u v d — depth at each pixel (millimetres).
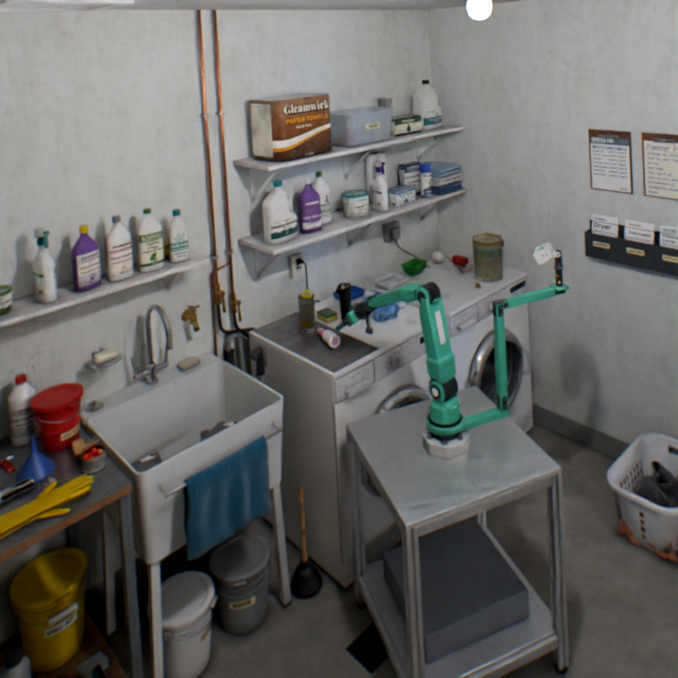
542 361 3590
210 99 2929
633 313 3189
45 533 1861
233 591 2391
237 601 2397
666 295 3065
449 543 2492
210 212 2895
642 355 3171
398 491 2107
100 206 2575
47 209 2434
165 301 2770
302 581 2577
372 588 2421
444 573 2353
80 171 2520
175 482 2170
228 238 2954
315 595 2577
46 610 2182
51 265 2298
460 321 3117
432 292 2321
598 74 3232
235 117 3022
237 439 2341
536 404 3639
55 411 2196
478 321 3223
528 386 3556
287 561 2755
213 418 2784
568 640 2331
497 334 2366
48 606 2183
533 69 3499
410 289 2372
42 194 2422
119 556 2624
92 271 2413
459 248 3964
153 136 2734
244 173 3056
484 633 2198
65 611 2201
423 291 2321
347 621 2454
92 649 2282
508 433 2384
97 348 2557
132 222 2668
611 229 3225
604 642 2317
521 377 3421
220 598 2423
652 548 2707
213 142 2939
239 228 3035
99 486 2035
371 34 3663
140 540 2138
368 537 2675
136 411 2551
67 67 2487
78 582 2252
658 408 3132
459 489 2101
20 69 2370
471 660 2121
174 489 2111
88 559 2536
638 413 3207
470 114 3829
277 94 3195
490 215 3776
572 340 3445
